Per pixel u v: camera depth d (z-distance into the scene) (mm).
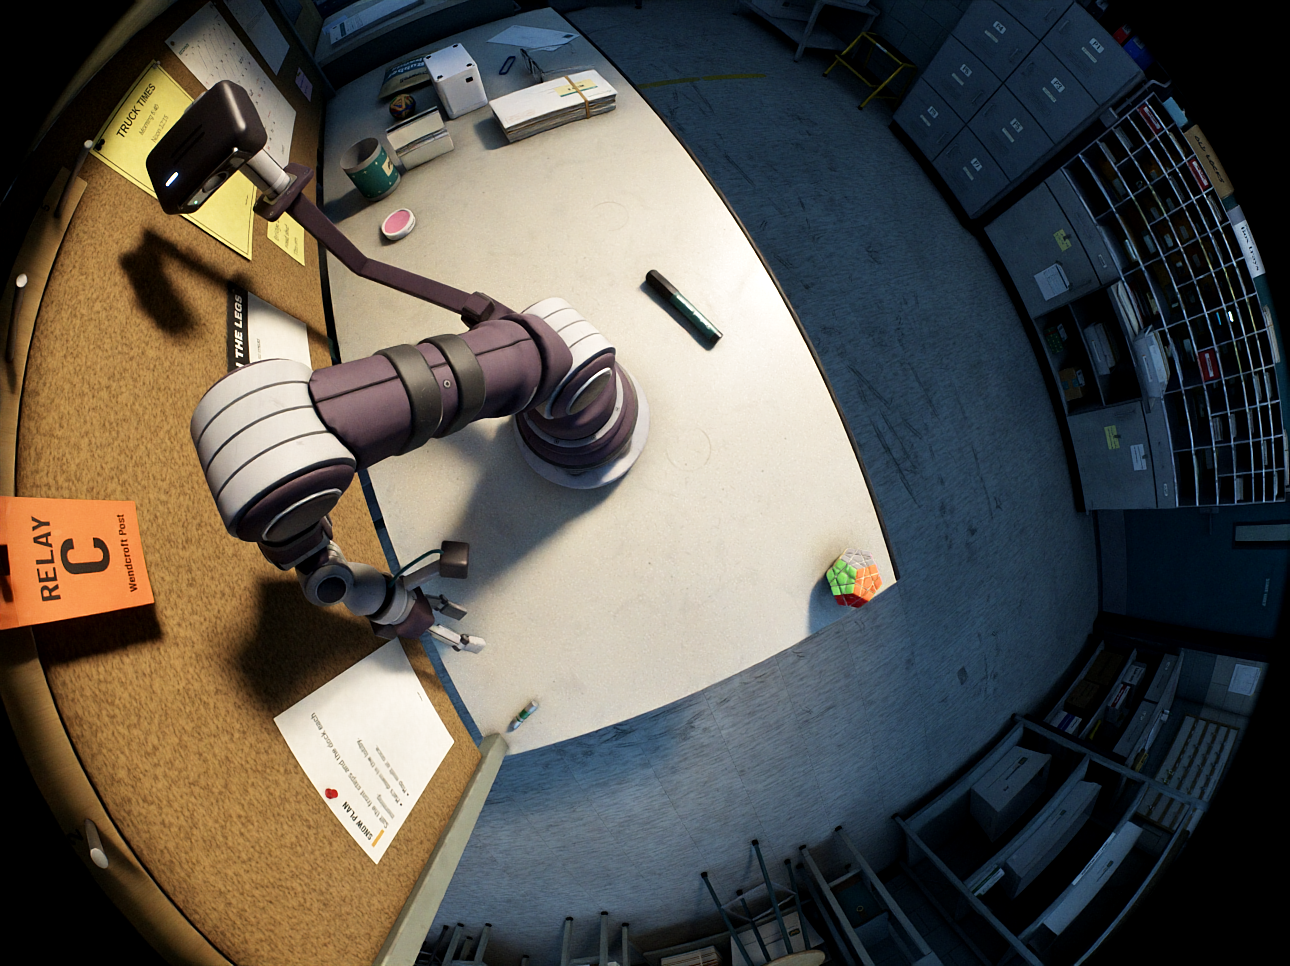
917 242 1469
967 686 1329
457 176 548
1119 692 822
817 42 1413
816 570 514
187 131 86
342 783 212
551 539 512
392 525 509
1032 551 1377
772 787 1295
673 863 1261
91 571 72
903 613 1351
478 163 550
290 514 105
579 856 1259
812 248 1446
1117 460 1007
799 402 529
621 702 499
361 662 318
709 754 1306
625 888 1245
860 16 1156
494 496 514
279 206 223
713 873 1256
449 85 475
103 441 109
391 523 510
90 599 66
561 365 222
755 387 529
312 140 471
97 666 66
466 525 511
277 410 100
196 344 215
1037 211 985
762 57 1555
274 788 150
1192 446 476
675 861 1262
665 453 521
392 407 139
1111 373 1047
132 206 108
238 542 227
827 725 1317
